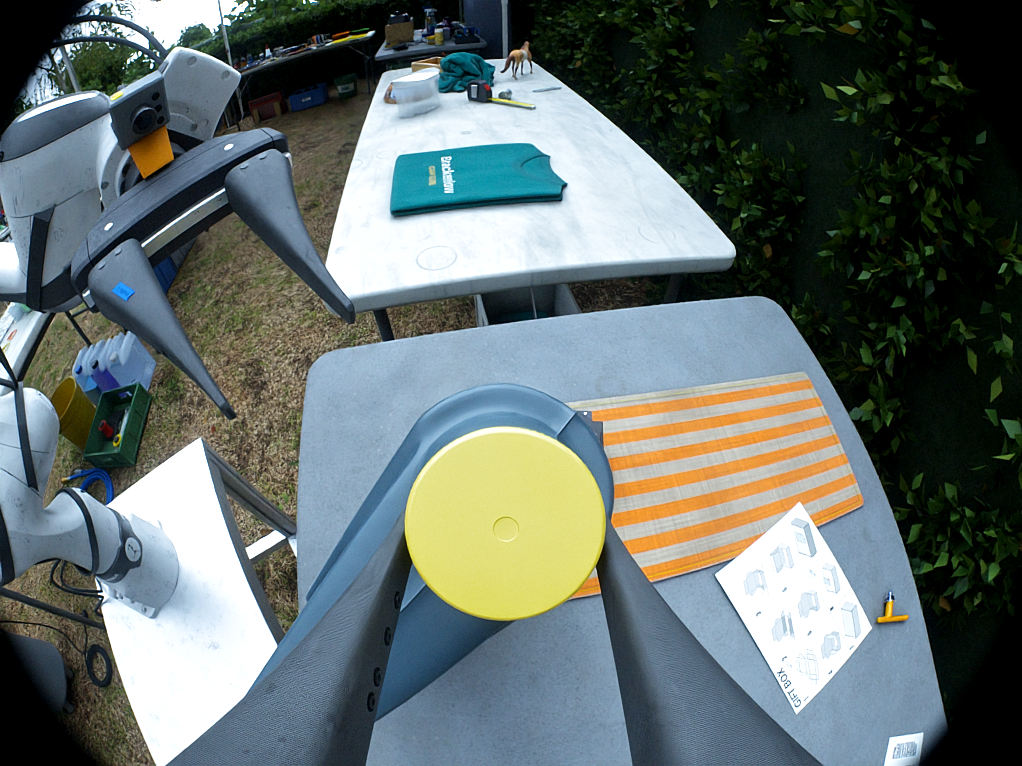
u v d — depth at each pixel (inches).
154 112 5.19
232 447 50.55
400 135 40.40
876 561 13.57
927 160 12.85
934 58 9.19
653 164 35.54
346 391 20.19
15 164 3.99
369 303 24.93
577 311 52.45
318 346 61.11
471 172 32.58
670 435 18.37
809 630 12.31
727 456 17.60
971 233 11.18
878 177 19.93
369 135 41.25
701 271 27.65
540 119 42.48
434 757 10.57
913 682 8.93
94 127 5.79
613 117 58.12
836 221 24.67
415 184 31.57
